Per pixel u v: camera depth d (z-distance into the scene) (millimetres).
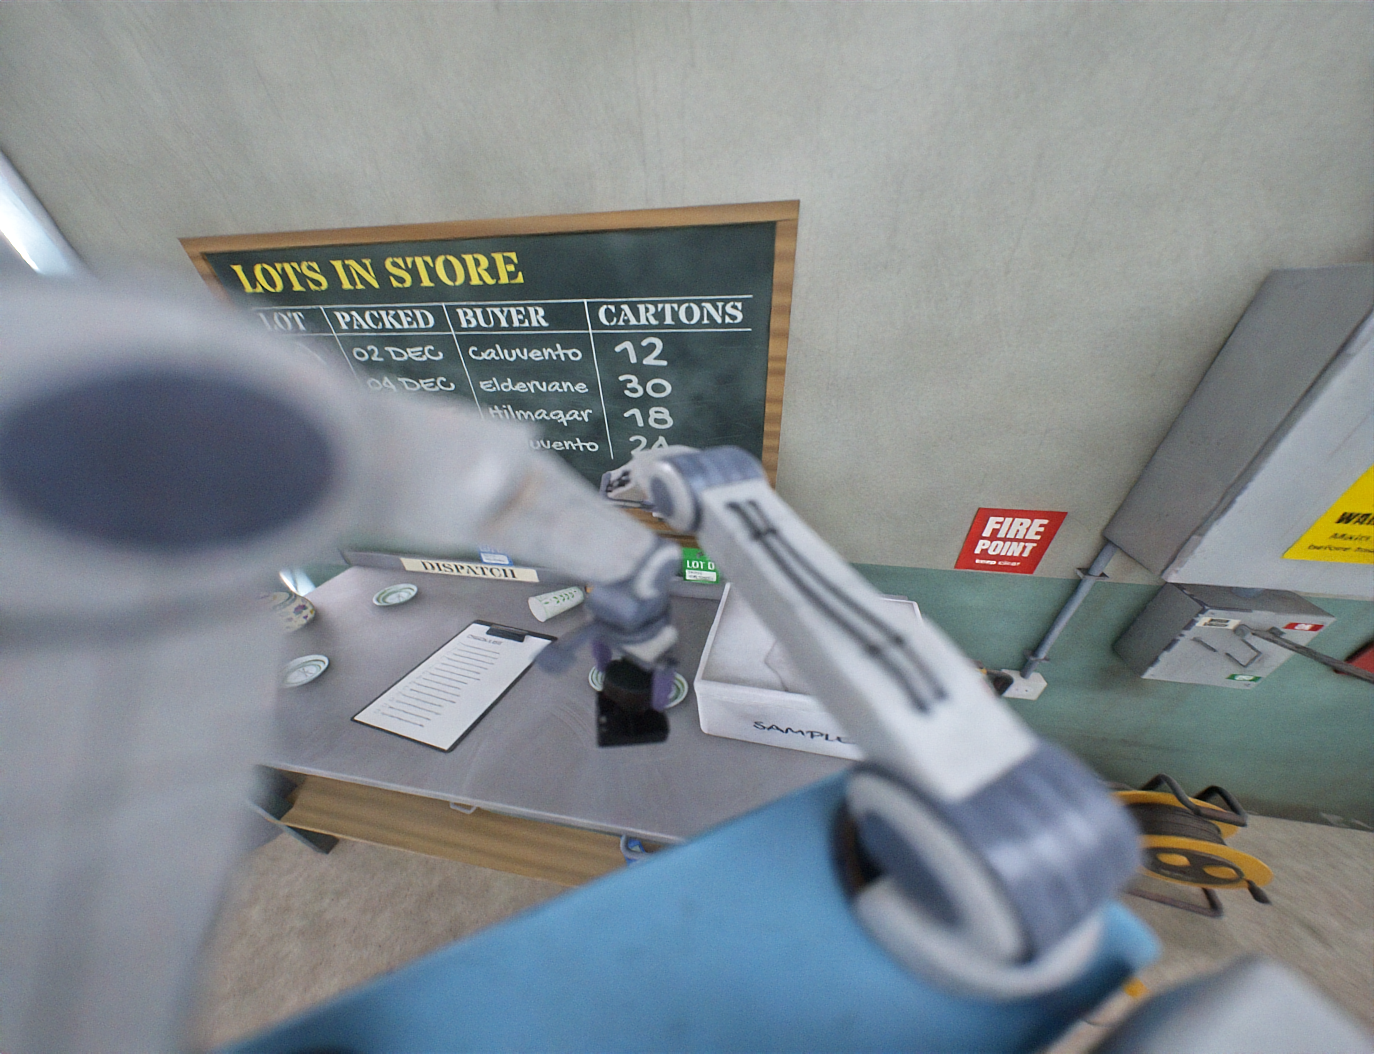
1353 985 990
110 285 79
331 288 839
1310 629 810
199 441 88
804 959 259
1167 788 1324
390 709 846
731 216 657
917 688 243
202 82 698
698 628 1044
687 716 822
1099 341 692
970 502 891
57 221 879
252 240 804
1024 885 192
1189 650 885
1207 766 1235
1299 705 1050
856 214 652
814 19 547
